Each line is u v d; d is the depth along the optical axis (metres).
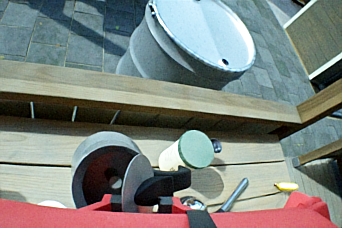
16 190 0.460
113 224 0.096
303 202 0.471
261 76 2.794
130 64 1.274
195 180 0.701
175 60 1.010
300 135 2.660
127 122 0.764
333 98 0.818
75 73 0.548
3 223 0.079
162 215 0.111
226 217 0.110
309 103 0.920
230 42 1.193
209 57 1.042
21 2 1.658
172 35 0.951
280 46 3.552
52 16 1.749
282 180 0.885
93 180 0.254
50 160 0.532
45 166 0.538
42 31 1.643
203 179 0.716
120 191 0.262
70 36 1.750
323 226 0.095
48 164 0.527
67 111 0.639
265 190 0.817
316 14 3.391
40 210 0.098
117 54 1.892
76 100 0.528
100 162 0.259
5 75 0.457
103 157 0.261
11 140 0.502
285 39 3.830
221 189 0.729
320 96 0.873
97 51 1.810
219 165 0.786
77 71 0.553
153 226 0.098
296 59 3.661
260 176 0.836
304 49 3.631
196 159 0.561
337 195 2.552
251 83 2.614
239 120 0.792
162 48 1.009
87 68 1.698
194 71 1.028
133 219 0.103
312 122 0.956
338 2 3.002
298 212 0.114
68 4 1.887
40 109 0.604
